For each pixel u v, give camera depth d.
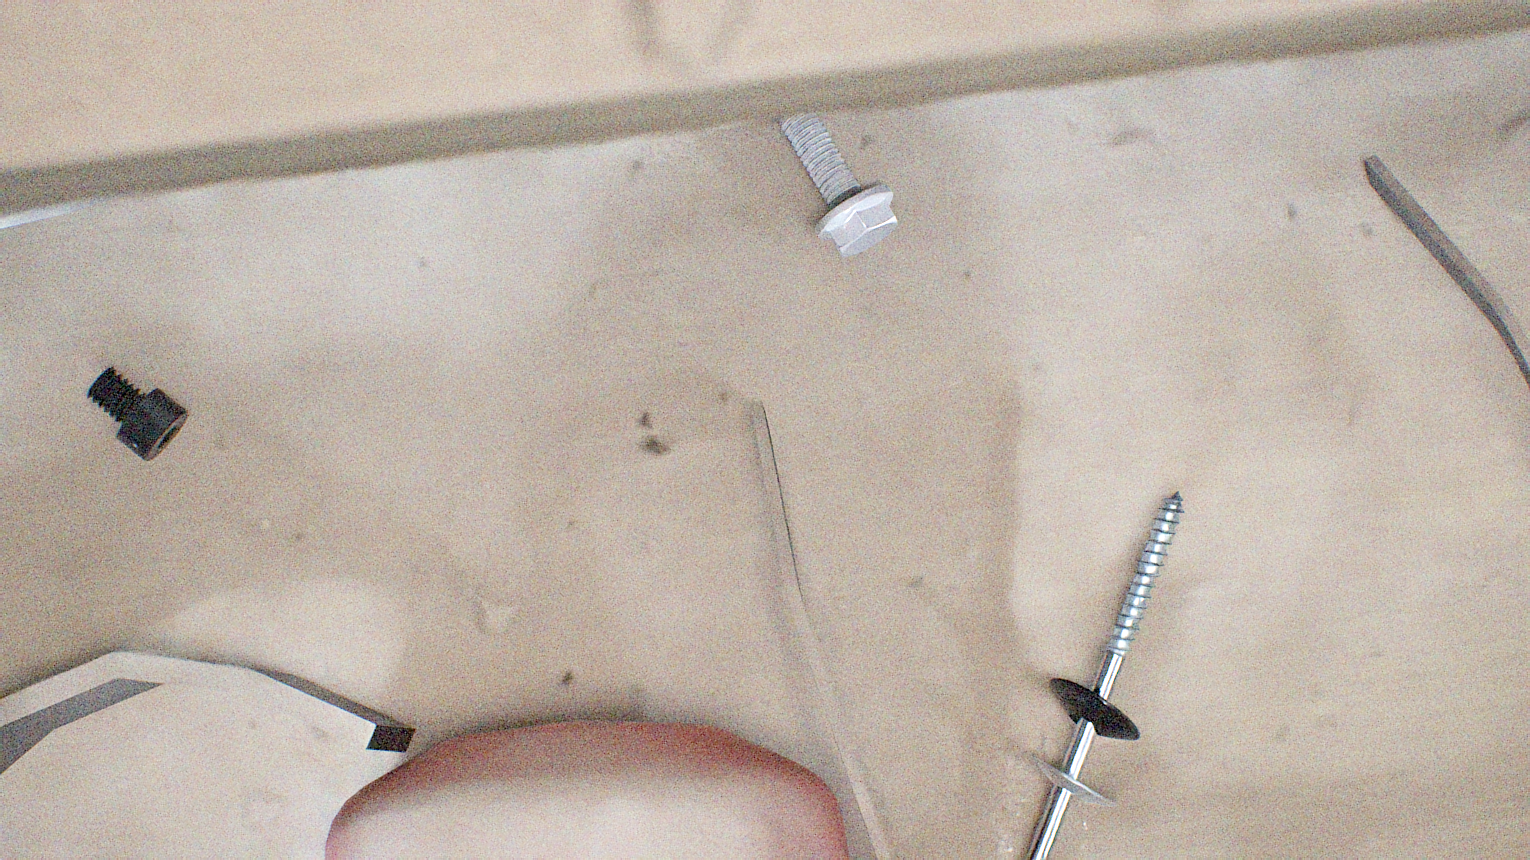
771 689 0.808
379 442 0.813
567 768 0.733
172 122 0.293
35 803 0.806
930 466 0.812
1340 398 0.813
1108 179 0.817
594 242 0.816
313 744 0.807
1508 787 0.805
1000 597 0.809
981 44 0.293
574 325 0.815
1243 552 0.810
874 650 0.808
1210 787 0.806
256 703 0.808
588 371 0.814
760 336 0.815
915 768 0.806
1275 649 0.808
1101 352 0.814
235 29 0.293
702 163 0.818
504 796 0.730
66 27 0.293
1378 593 0.809
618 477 0.812
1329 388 0.813
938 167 0.818
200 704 0.808
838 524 0.811
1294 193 0.817
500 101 0.293
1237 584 0.809
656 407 0.813
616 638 0.809
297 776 0.806
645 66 0.293
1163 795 0.805
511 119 0.296
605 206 0.817
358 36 0.293
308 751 0.807
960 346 0.814
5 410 0.814
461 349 0.814
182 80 0.293
